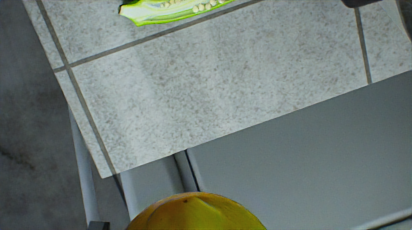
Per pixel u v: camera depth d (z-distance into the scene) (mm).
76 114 605
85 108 604
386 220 649
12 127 1547
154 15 564
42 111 1542
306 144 736
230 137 770
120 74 595
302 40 611
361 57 630
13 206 1644
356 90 776
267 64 616
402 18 437
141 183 753
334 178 696
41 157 1596
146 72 598
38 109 1537
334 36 615
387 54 634
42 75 1501
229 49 603
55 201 1659
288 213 679
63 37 570
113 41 579
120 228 1731
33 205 1653
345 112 756
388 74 644
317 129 748
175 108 620
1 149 1567
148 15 561
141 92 607
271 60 615
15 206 1645
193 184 753
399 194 664
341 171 700
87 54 581
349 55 627
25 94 1515
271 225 673
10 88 1502
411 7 433
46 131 1567
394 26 622
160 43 588
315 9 599
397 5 435
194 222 272
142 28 579
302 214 674
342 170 700
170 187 740
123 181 768
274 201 693
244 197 706
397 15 454
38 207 1658
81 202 1674
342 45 621
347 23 612
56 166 1614
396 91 760
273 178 714
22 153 1582
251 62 612
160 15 566
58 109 1546
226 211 288
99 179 1652
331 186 689
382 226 649
